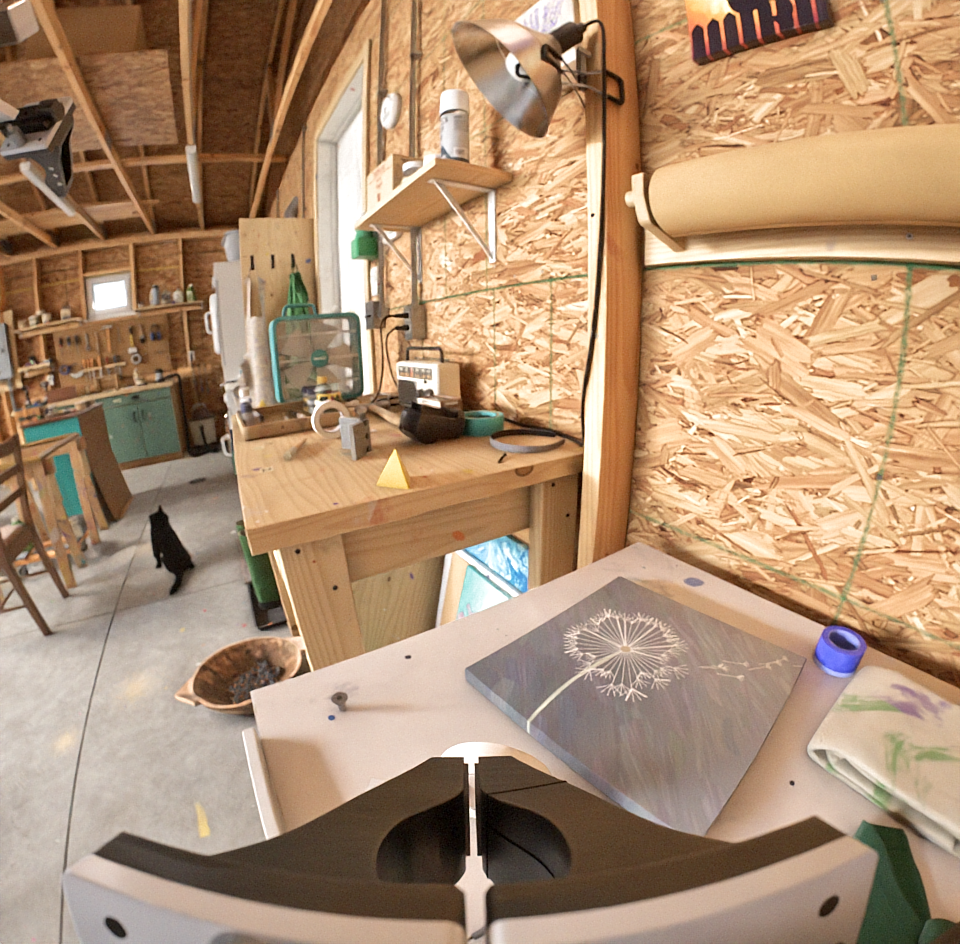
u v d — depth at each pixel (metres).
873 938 0.122
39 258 3.051
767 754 0.287
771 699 0.324
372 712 0.357
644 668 0.383
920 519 0.363
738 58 0.378
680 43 0.430
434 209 1.008
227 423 2.828
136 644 1.400
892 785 0.208
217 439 4.748
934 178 0.206
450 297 1.119
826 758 0.264
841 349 0.410
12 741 0.807
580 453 0.736
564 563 0.844
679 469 0.650
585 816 0.062
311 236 2.298
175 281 4.173
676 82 0.463
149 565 2.013
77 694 1.083
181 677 1.274
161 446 4.005
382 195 1.028
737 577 0.592
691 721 0.315
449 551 0.722
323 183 2.124
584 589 0.552
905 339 0.344
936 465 0.341
